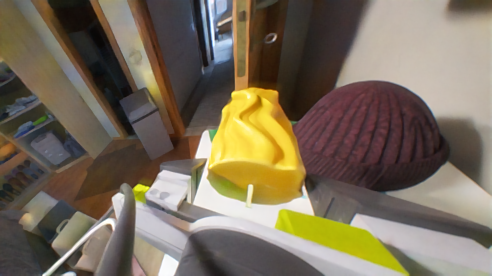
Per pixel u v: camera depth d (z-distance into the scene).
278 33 0.892
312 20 0.784
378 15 0.395
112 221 0.078
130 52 1.429
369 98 0.212
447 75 0.260
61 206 1.501
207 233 0.054
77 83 2.139
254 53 0.554
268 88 1.114
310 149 0.281
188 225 0.067
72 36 2.445
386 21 0.373
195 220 0.071
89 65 2.916
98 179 1.959
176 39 2.242
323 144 0.260
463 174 0.226
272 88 1.100
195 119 2.113
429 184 0.232
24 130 2.152
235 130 0.121
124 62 1.518
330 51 0.616
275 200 0.109
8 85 1.948
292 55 0.942
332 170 0.259
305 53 0.871
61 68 2.065
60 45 1.751
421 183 0.237
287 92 1.089
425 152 0.204
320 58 0.697
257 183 0.104
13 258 0.749
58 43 1.765
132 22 1.233
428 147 0.201
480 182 0.223
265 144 0.093
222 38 6.967
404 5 0.331
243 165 0.096
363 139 0.221
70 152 2.554
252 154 0.093
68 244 1.175
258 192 0.111
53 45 1.825
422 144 0.200
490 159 0.214
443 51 0.265
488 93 0.216
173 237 0.072
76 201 1.782
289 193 0.097
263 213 0.294
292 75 1.010
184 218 0.075
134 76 1.604
